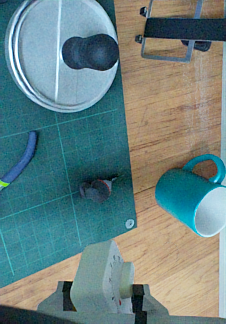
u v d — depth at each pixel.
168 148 0.488
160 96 0.452
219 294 0.678
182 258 0.581
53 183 0.405
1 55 0.333
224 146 0.542
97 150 0.423
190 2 0.432
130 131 0.444
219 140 0.539
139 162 0.468
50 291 0.455
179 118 0.481
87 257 0.273
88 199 0.438
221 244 0.624
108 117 0.417
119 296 0.260
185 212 0.431
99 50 0.257
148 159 0.475
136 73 0.422
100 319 0.217
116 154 0.440
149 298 0.253
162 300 0.587
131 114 0.437
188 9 0.433
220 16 0.464
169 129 0.478
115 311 0.244
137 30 0.405
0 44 0.329
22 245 0.408
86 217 0.445
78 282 0.248
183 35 0.373
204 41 0.382
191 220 0.422
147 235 0.520
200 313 0.660
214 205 0.480
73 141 0.402
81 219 0.442
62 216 0.425
